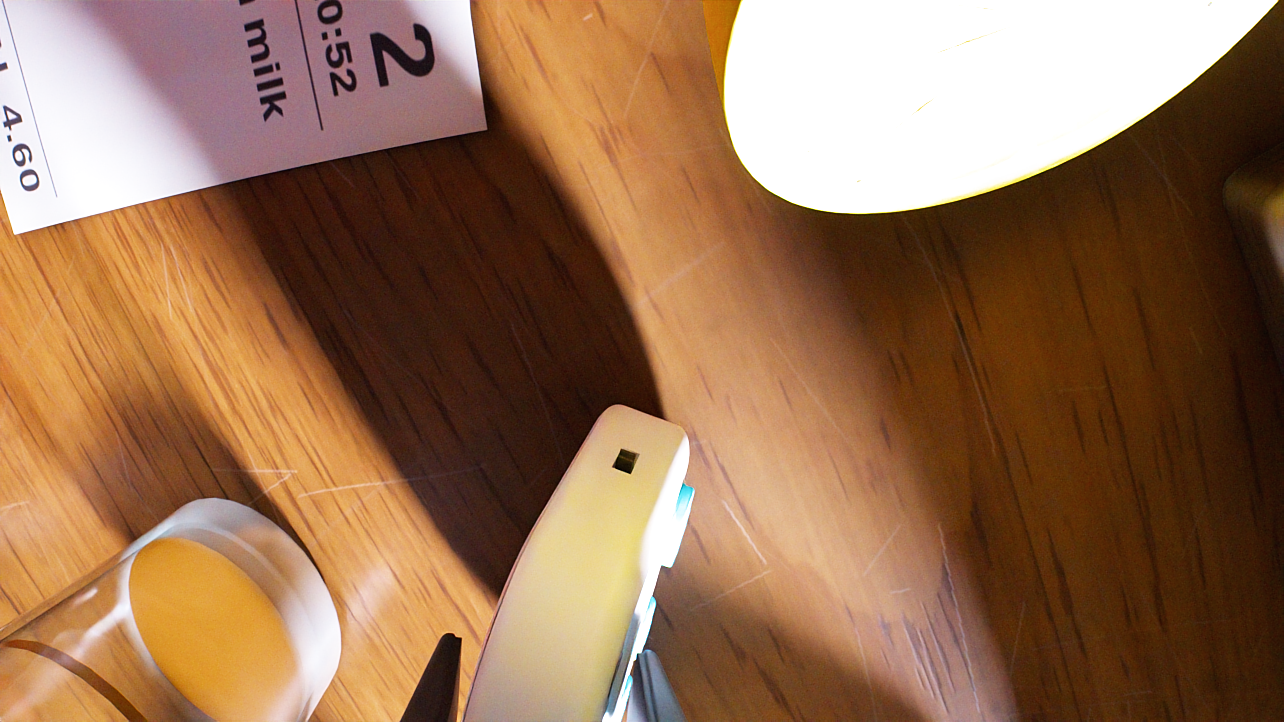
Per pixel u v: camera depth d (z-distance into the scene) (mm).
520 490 141
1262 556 116
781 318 120
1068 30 71
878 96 75
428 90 119
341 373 141
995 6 67
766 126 76
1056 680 131
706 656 145
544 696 79
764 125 76
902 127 81
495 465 140
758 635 141
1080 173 104
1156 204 103
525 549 86
